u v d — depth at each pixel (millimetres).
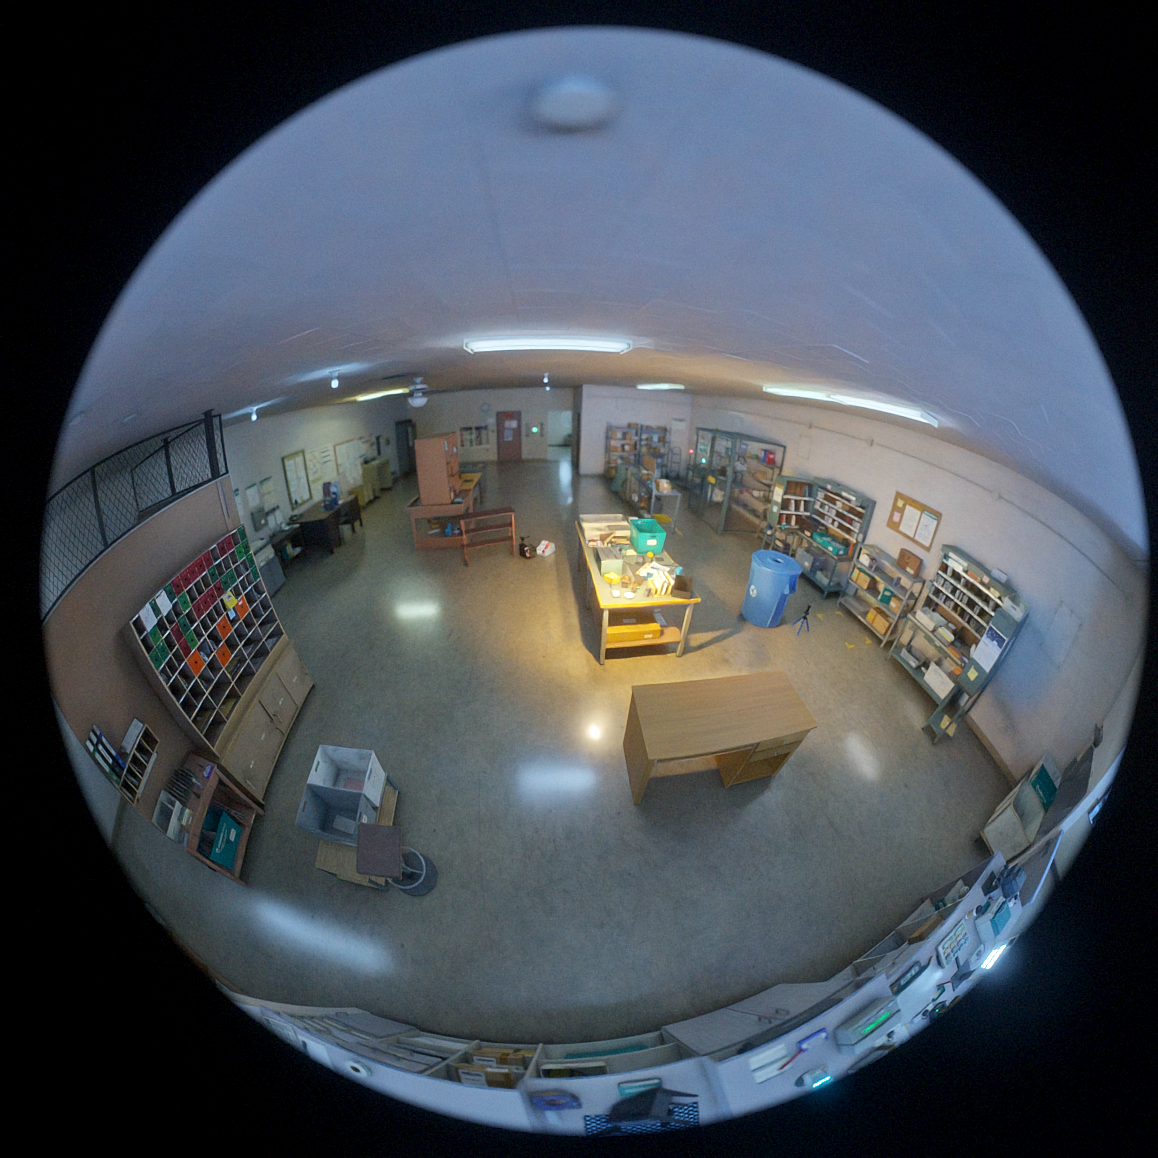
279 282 385
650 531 4433
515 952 1168
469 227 483
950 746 2118
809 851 1688
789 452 6128
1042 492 1228
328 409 6108
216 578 1526
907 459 3360
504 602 4502
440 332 1620
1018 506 1638
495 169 267
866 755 2355
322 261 403
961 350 474
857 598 4548
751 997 727
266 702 1984
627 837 1975
